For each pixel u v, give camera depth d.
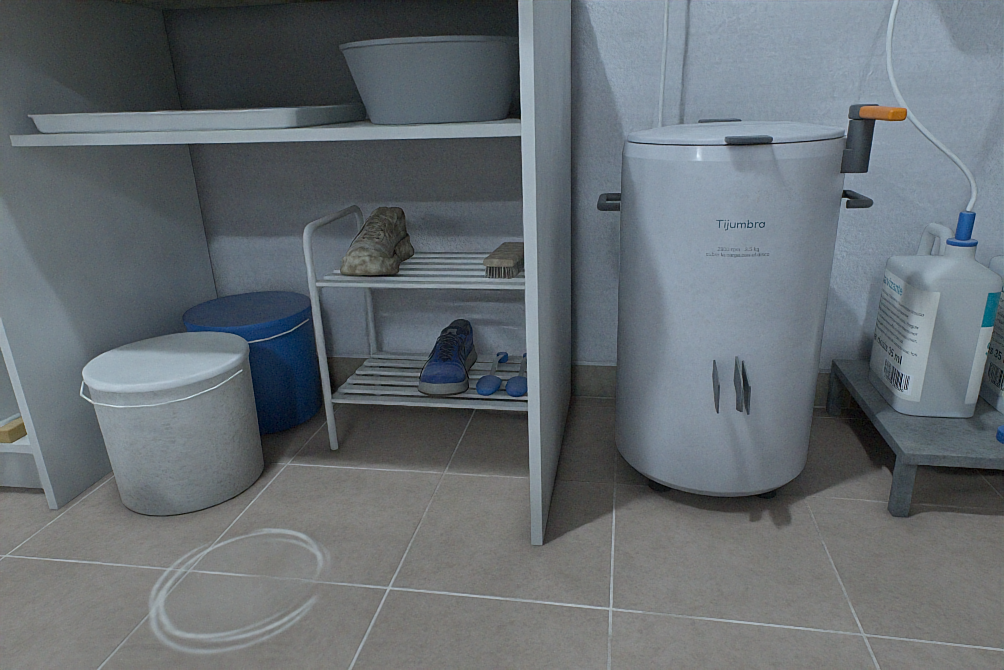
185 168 1.561
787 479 1.151
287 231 1.604
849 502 1.171
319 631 0.929
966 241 1.115
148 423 1.137
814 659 0.857
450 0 1.373
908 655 0.859
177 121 1.083
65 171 1.233
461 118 1.058
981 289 1.111
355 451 1.398
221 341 1.302
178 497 1.193
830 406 1.474
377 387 1.403
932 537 1.076
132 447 1.156
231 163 1.571
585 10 1.337
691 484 1.141
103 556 1.104
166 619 0.963
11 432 1.229
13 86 1.129
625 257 1.137
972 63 1.259
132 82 1.392
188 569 1.064
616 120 1.395
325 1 1.415
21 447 1.229
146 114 1.082
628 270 1.131
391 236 1.360
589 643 0.892
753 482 1.124
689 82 1.348
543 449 1.064
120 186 1.365
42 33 1.182
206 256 1.645
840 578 0.994
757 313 1.023
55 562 1.095
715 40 1.316
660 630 0.909
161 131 1.102
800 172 0.959
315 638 0.917
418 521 1.159
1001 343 1.200
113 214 1.348
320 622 0.945
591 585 0.995
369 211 1.553
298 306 1.507
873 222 1.378
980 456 1.070
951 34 1.250
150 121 1.090
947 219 1.353
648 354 1.121
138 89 1.409
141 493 1.191
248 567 1.062
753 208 0.970
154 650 0.910
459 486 1.258
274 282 1.656
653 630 0.909
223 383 1.175
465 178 1.489
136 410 1.127
